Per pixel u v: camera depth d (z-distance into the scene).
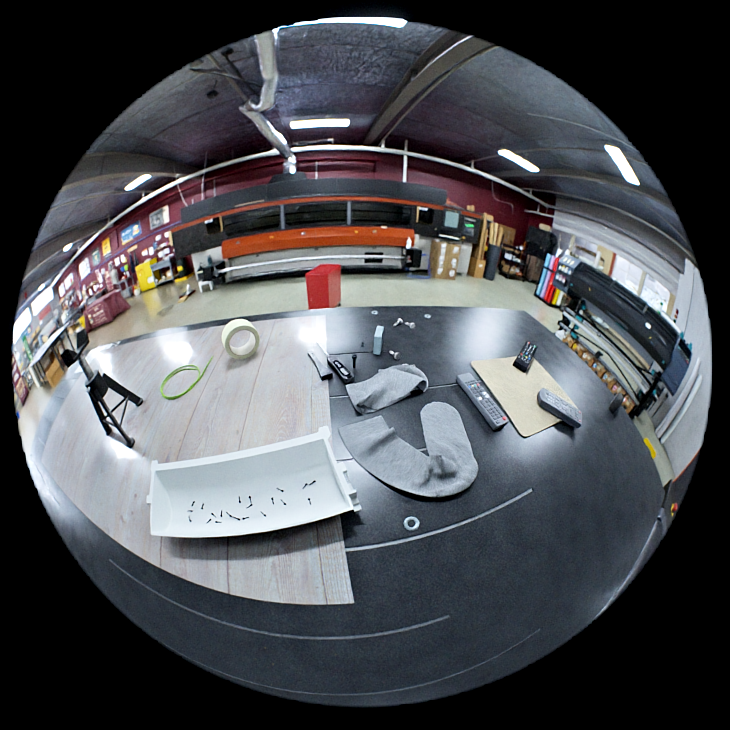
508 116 1.221
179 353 0.586
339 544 0.240
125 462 0.253
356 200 3.514
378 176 4.881
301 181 3.344
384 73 0.903
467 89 0.905
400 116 2.314
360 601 0.166
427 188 3.730
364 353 0.608
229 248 3.433
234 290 3.793
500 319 0.849
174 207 4.005
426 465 0.333
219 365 0.545
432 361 0.588
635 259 1.902
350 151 4.309
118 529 0.123
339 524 0.266
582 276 1.754
